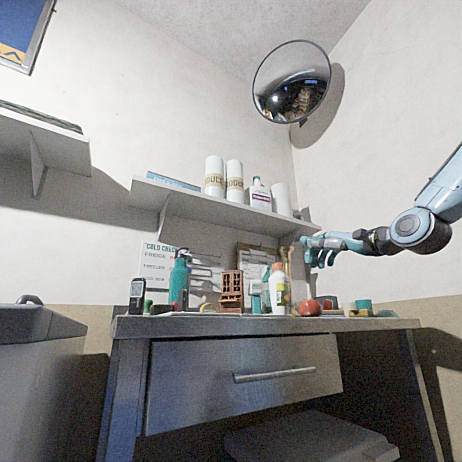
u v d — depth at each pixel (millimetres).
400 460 819
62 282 757
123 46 1126
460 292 732
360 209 1076
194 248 1016
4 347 188
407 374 743
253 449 616
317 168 1357
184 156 1132
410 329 777
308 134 1466
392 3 1078
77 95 949
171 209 962
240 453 632
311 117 1461
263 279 1033
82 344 616
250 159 1360
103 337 773
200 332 394
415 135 907
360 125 1134
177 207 948
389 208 958
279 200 1187
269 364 457
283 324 485
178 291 803
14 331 190
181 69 1278
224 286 850
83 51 1015
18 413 195
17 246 726
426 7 943
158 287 895
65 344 348
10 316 191
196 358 390
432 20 916
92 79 1000
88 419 702
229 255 1110
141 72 1138
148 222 955
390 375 875
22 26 909
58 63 946
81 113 937
